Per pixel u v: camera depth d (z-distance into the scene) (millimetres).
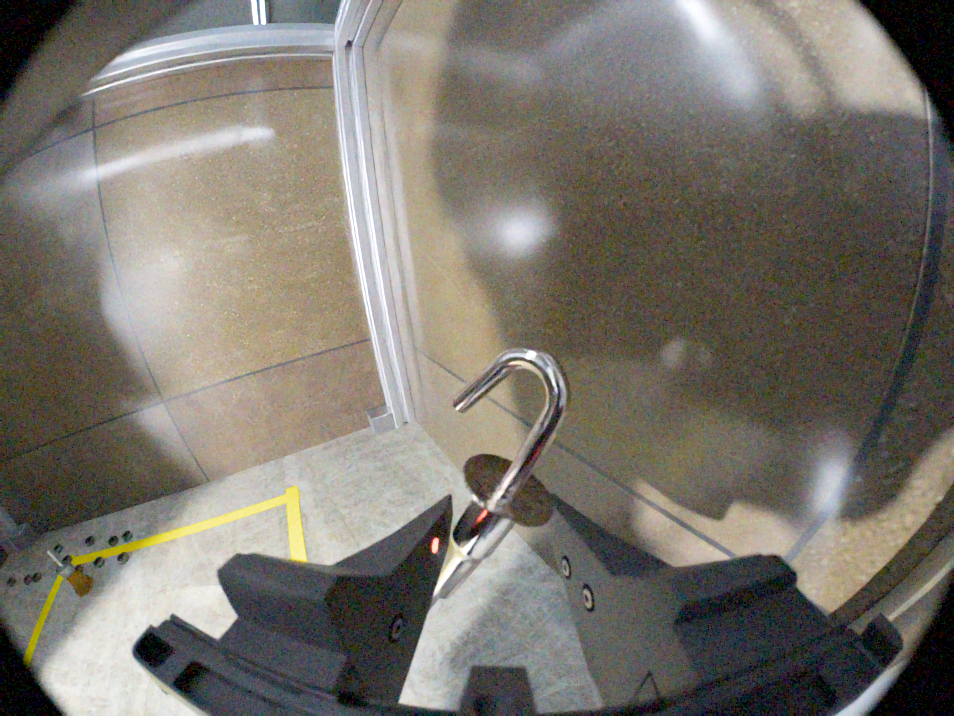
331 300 421
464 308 254
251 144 289
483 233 199
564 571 81
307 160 336
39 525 188
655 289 108
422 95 204
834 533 54
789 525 71
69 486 231
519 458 93
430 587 81
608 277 126
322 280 405
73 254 193
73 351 220
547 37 97
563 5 82
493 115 149
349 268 421
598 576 59
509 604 220
